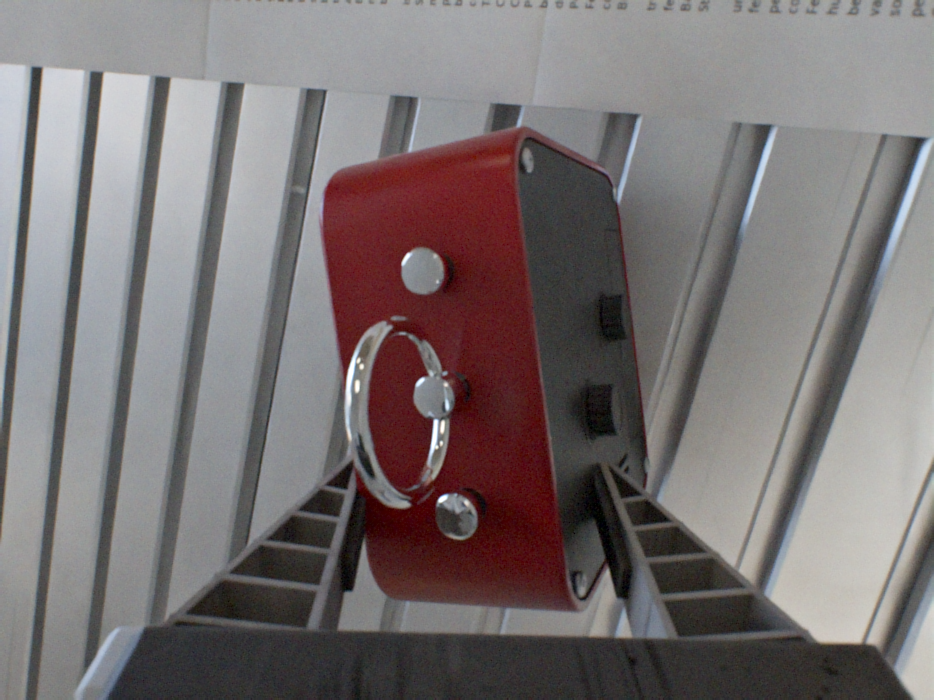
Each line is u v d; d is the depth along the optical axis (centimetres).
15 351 31.3
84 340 28.7
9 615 32.7
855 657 6.9
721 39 17.9
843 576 18.2
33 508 31.1
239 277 25.1
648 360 19.6
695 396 19.2
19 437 31.0
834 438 17.9
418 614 23.6
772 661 6.9
